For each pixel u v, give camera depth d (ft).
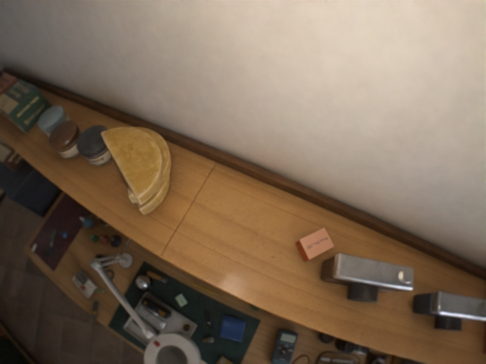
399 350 0.840
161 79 1.015
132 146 1.038
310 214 1.206
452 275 1.024
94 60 1.090
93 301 2.770
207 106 1.047
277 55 0.675
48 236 3.166
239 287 1.010
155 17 0.717
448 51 0.400
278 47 0.649
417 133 0.640
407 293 0.988
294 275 1.045
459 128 0.533
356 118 0.731
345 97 0.686
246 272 1.046
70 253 3.082
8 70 1.811
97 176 1.257
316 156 0.996
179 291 2.968
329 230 1.165
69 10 0.810
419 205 0.901
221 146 1.285
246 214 1.192
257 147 1.144
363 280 0.836
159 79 1.021
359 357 2.538
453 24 0.347
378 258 1.089
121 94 1.280
